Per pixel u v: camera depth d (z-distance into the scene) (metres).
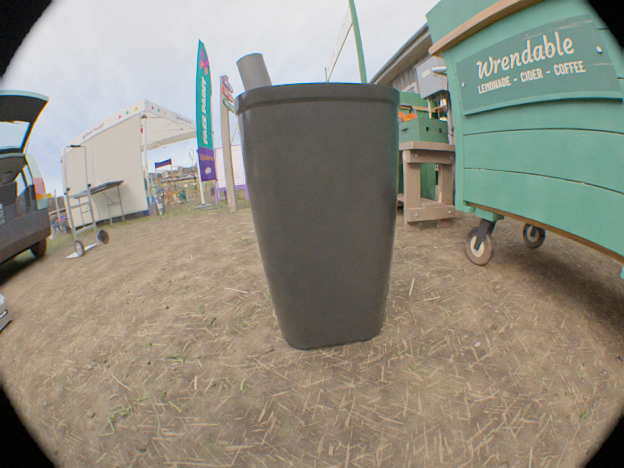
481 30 0.341
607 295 0.239
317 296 0.377
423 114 1.541
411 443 0.197
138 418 0.197
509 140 0.429
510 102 0.367
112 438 0.123
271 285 0.383
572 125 0.202
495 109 0.441
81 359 0.263
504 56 0.313
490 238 0.631
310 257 0.350
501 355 0.303
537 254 0.678
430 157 1.033
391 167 0.323
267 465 0.180
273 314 0.562
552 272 0.514
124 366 0.310
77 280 0.700
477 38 0.376
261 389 0.328
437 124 0.958
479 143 0.559
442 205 1.121
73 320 0.396
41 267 0.826
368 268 0.370
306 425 0.256
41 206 0.990
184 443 0.186
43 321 0.302
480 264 0.683
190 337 0.458
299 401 0.304
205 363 0.380
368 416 0.263
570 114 0.196
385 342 0.428
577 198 0.239
